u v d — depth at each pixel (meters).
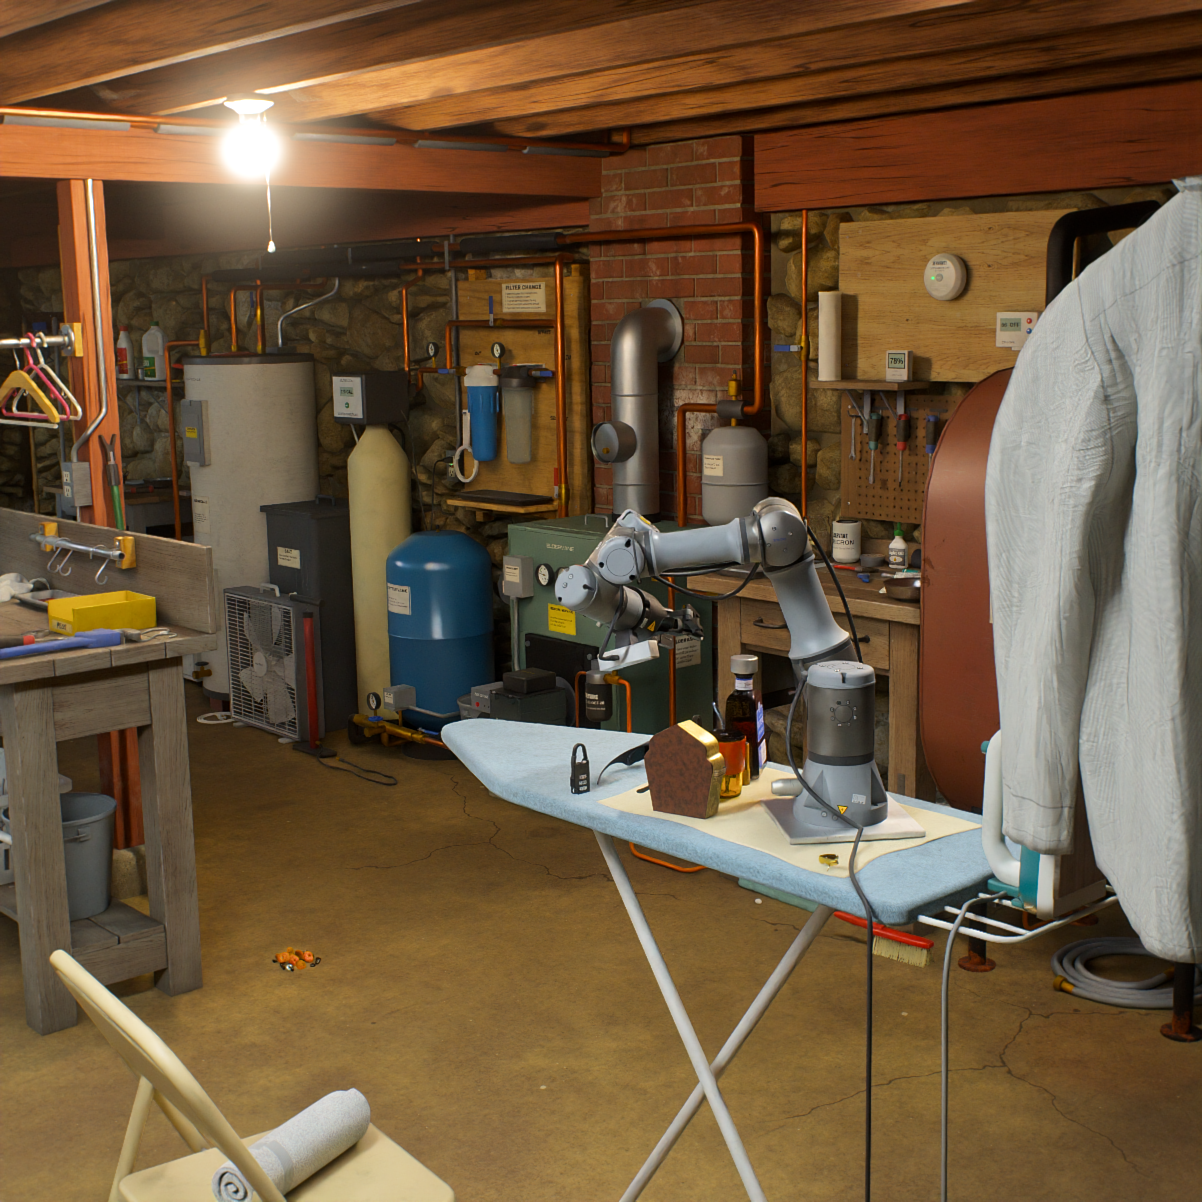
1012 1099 3.405
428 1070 3.585
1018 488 1.857
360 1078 3.554
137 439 8.423
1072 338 1.759
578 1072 3.562
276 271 6.981
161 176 4.532
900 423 4.726
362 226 6.692
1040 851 1.878
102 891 4.040
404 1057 3.650
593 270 5.619
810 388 5.071
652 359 5.302
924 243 4.625
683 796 2.357
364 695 6.360
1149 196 4.174
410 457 6.714
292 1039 3.751
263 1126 3.353
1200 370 1.636
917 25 3.451
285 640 6.434
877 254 4.750
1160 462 1.662
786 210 5.061
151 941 3.951
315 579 6.367
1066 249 3.888
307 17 2.943
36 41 3.755
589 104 4.229
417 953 4.238
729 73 3.853
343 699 6.504
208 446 6.613
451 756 6.046
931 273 4.567
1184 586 1.662
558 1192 3.081
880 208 4.862
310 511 6.346
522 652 5.453
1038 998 3.892
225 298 7.687
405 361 6.359
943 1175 2.007
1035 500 1.841
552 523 5.402
